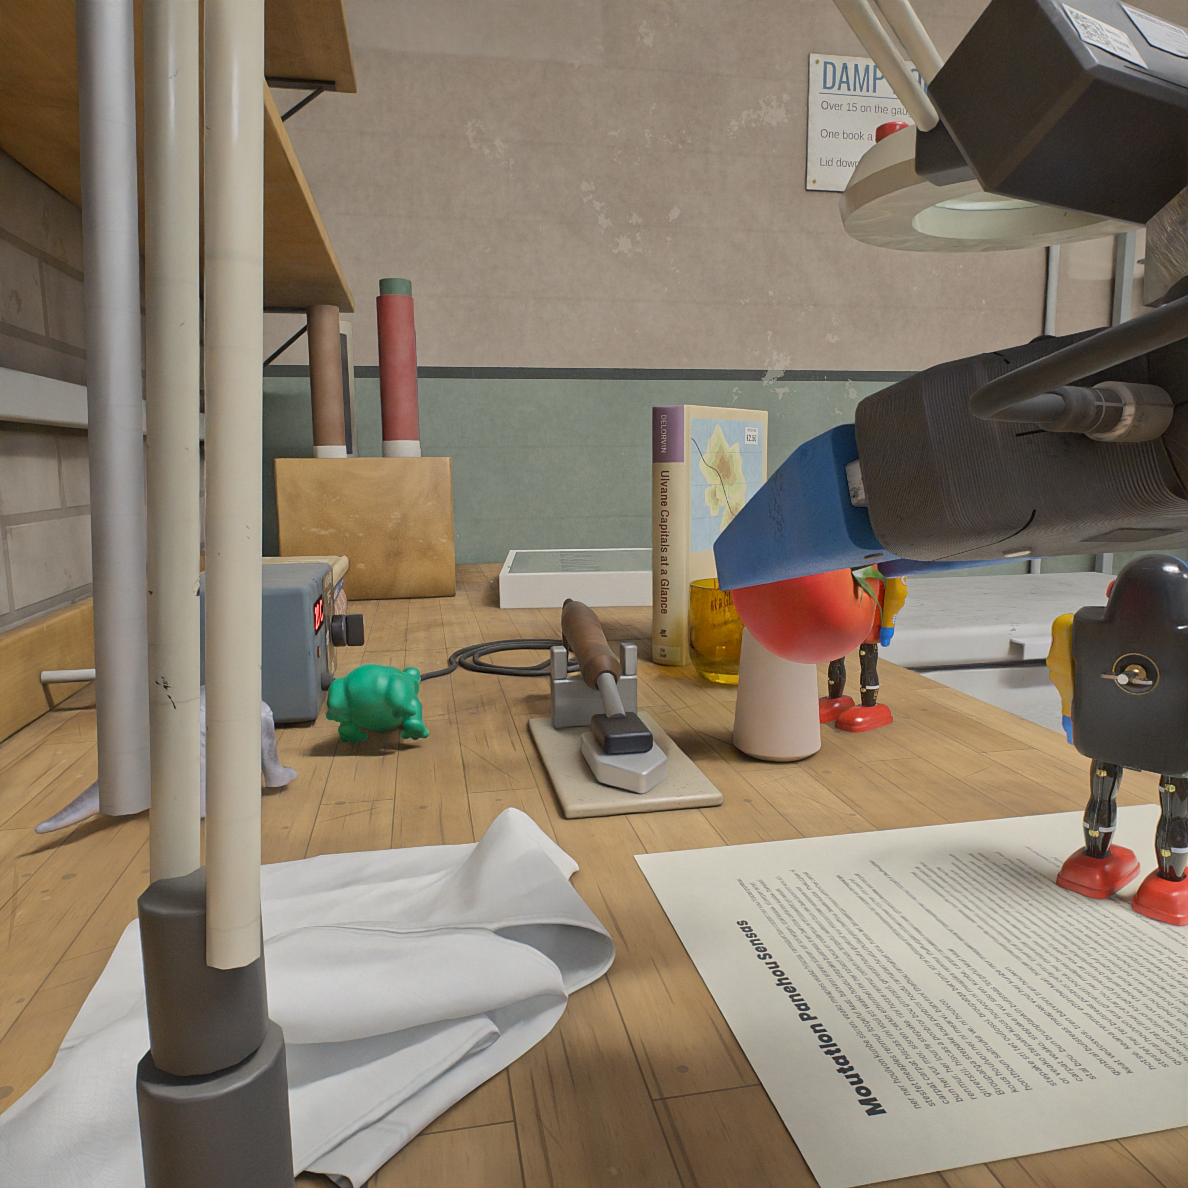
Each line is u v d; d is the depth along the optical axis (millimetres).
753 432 916
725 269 1782
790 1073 283
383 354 1275
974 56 169
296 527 1245
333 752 606
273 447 1667
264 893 400
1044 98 157
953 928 369
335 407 1273
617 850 449
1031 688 1335
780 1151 252
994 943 358
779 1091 275
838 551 206
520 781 547
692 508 837
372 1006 271
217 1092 169
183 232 170
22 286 748
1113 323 1936
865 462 193
